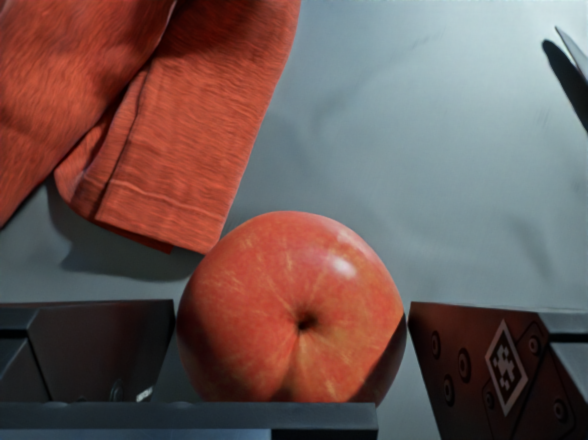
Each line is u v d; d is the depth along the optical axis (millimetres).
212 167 215
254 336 146
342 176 234
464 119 243
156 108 211
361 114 239
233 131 219
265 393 149
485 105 245
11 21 185
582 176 243
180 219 211
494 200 237
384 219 232
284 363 149
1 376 71
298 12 229
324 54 243
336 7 248
